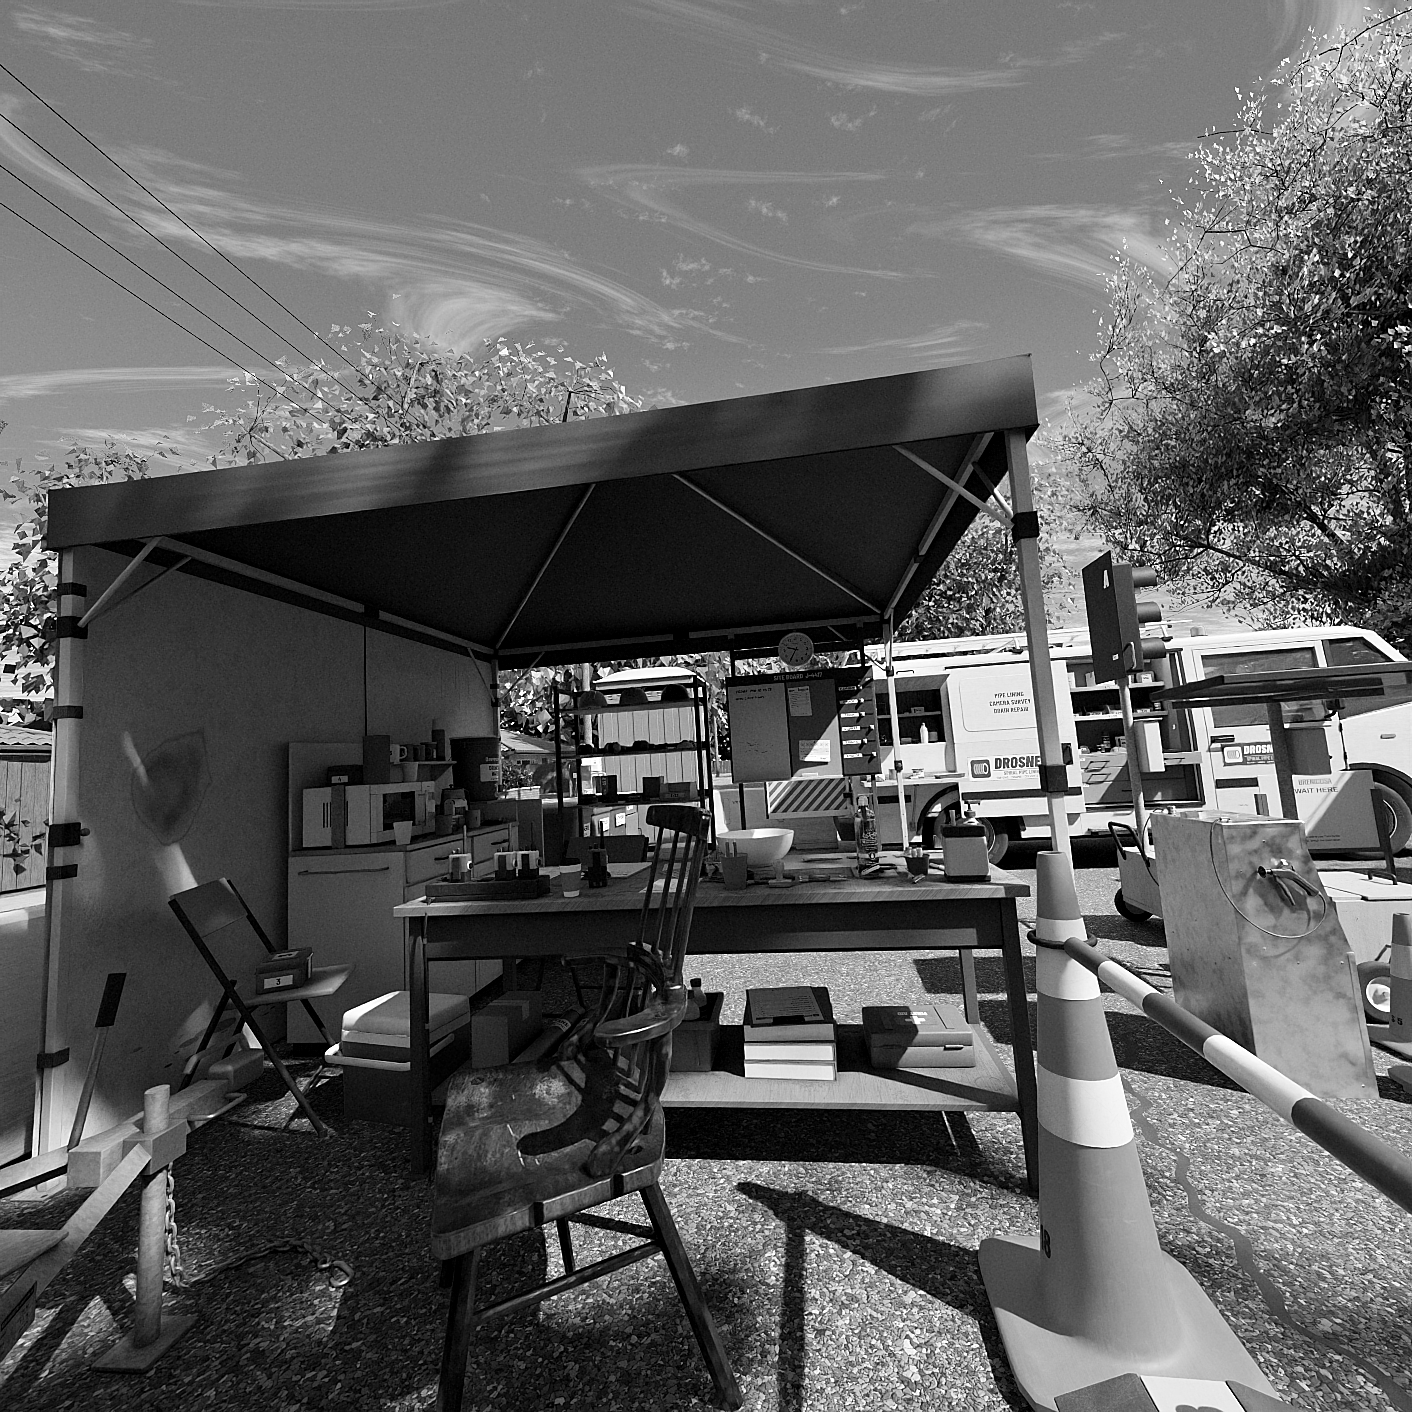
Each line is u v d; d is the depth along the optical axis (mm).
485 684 4925
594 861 2083
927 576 3316
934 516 2785
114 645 2335
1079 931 1311
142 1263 1410
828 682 4652
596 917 1929
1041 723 1693
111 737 2303
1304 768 2849
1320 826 4013
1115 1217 1213
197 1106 1588
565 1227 1246
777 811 6443
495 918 1974
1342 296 10374
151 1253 1416
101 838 2245
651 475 1880
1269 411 10183
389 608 3893
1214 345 9374
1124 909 4114
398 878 2840
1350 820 3993
